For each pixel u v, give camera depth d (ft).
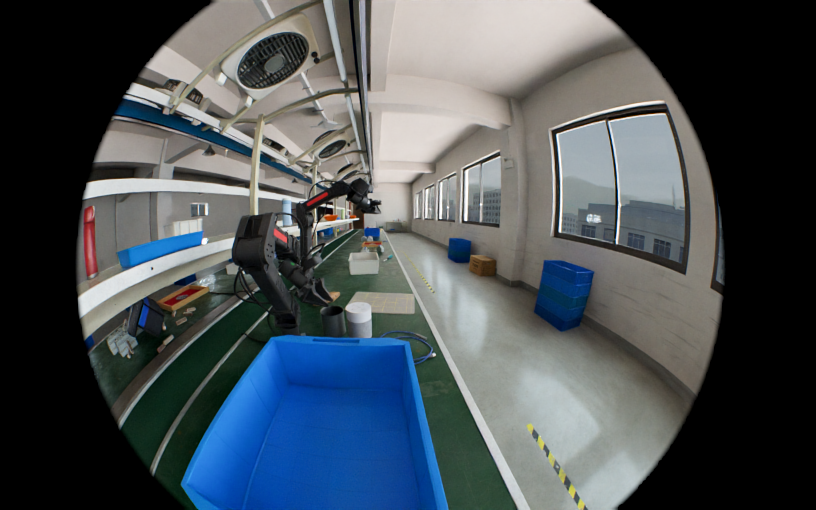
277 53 1.174
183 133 1.800
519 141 8.626
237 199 35.061
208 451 0.273
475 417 1.054
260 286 1.339
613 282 4.511
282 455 0.649
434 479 0.398
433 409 1.170
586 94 3.490
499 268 11.824
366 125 4.102
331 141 4.848
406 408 1.103
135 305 0.773
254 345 1.681
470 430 0.957
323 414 1.037
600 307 5.081
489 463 0.684
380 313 2.648
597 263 5.342
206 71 0.616
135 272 0.471
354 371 1.257
